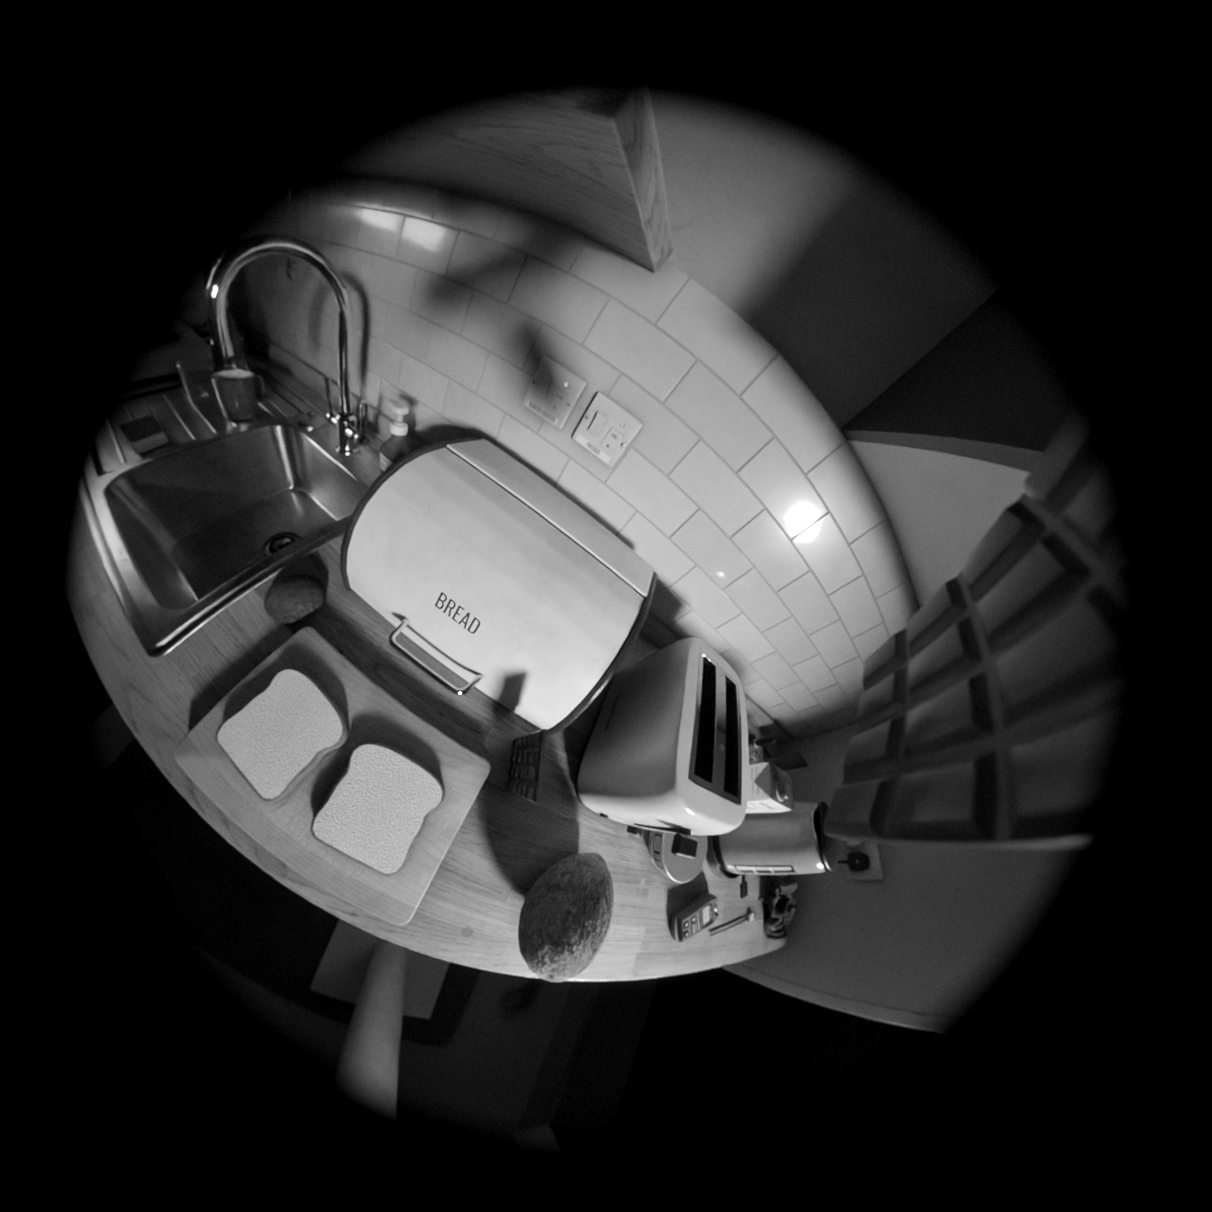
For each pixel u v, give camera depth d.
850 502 0.259
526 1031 0.343
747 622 0.468
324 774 0.146
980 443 0.056
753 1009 0.627
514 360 0.271
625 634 0.287
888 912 0.202
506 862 0.212
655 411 0.282
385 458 0.311
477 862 0.197
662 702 0.269
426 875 0.153
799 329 0.156
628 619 0.295
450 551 0.231
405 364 0.289
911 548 0.225
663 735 0.230
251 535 0.267
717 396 0.244
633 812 0.217
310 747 0.143
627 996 0.560
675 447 0.308
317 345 0.253
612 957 0.188
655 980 0.649
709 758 0.234
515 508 0.272
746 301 0.156
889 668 0.052
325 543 0.253
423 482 0.224
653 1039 0.425
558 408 0.304
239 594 0.153
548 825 0.262
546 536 0.278
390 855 0.140
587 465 0.366
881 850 0.301
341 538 0.273
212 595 0.129
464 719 0.277
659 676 0.311
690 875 0.274
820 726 0.609
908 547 0.232
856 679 0.452
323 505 0.395
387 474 0.206
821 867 0.216
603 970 0.173
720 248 0.120
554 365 0.262
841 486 0.252
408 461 0.219
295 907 0.274
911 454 0.125
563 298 0.199
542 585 0.260
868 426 0.164
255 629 0.159
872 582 0.312
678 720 0.233
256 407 0.205
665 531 0.404
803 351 0.171
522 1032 0.336
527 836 0.241
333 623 0.227
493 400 0.322
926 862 0.207
